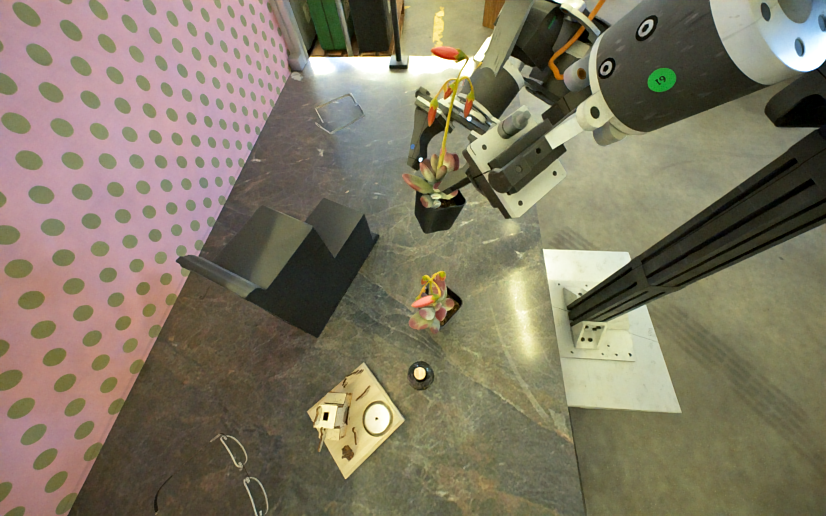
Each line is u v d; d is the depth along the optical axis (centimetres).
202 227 60.7
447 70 89.1
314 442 43.0
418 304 27.2
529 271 55.1
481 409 44.2
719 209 38.6
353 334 50.6
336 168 70.5
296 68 91.8
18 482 35.1
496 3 235.4
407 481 40.3
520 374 46.4
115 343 45.1
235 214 64.9
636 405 69.8
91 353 42.0
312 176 69.6
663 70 11.0
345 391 44.9
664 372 73.0
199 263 32.5
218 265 33.4
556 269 88.1
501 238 58.9
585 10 30.0
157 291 51.5
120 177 44.8
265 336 51.1
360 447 41.2
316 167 71.0
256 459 42.3
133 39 45.8
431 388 45.9
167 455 43.0
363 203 64.9
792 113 30.6
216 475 41.6
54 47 36.6
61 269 38.3
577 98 22.2
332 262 45.1
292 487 40.5
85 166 40.3
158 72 50.0
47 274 36.9
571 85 14.3
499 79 30.2
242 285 31.1
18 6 33.4
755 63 9.4
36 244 35.8
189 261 32.4
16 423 34.7
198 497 40.4
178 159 54.5
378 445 41.5
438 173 35.1
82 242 40.4
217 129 63.5
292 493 40.2
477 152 14.3
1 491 33.8
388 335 50.3
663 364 73.9
